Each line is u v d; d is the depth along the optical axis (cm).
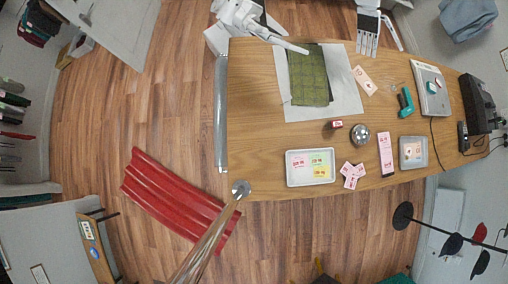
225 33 125.2
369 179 62.1
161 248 143.5
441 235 103.7
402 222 145.8
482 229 46.9
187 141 154.7
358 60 67.0
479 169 75.9
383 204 150.1
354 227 147.9
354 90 65.3
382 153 61.5
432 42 122.2
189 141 154.8
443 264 90.2
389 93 65.7
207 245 18.0
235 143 63.0
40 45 79.8
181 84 160.0
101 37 89.0
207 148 154.3
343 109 64.6
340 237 146.9
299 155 62.4
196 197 145.8
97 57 164.7
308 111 64.2
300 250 145.7
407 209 147.3
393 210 149.3
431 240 116.3
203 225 141.9
